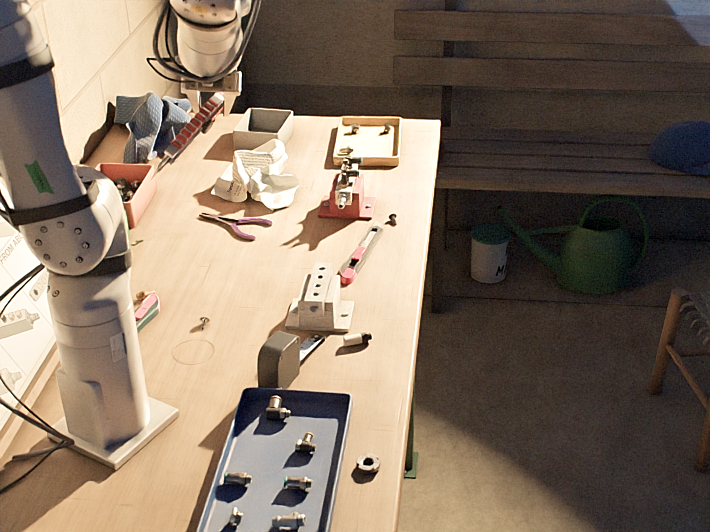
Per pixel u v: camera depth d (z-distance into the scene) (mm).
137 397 1210
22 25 957
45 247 1054
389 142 1935
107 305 1122
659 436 2530
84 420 1201
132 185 1765
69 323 1124
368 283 1526
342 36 3104
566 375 2742
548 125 3179
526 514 2317
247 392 1293
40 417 1279
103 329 1133
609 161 2824
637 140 2936
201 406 1291
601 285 3052
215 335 1421
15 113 979
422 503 2352
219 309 1475
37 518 1133
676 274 3156
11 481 1183
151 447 1228
